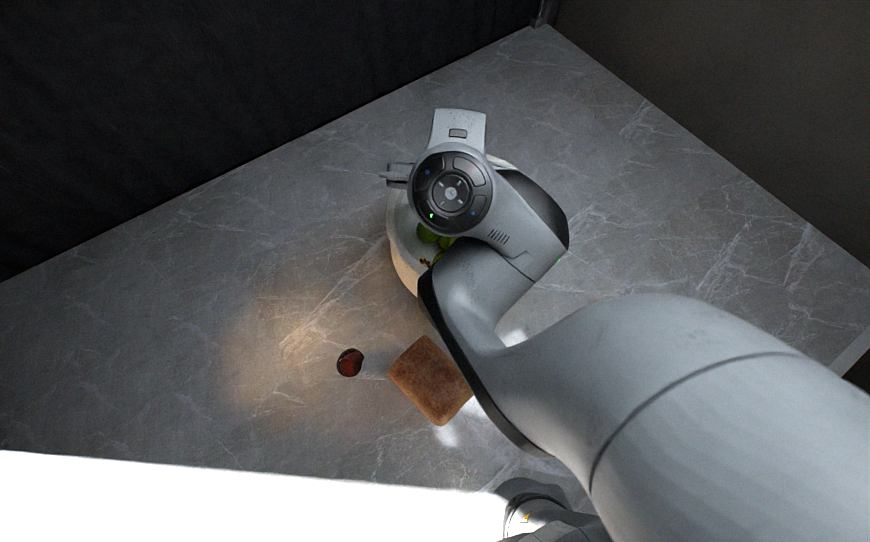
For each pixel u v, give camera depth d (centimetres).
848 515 8.9
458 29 113.6
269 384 79.2
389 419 76.1
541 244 33.8
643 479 12.4
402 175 47.7
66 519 69.5
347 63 100.3
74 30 64.4
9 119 68.5
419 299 38.7
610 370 15.3
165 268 90.9
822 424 10.5
